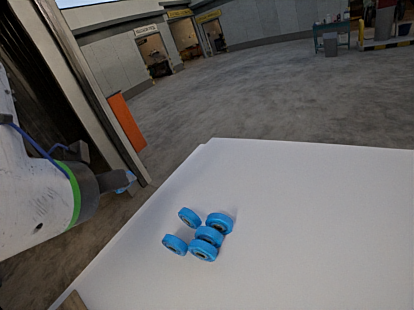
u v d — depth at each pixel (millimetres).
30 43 1650
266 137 2379
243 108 3338
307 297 280
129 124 3022
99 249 1694
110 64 7457
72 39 1456
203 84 5844
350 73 3294
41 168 178
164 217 555
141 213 604
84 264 1580
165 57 10372
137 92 8739
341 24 4469
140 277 411
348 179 446
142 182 2295
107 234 1840
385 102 2147
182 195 611
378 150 480
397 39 3951
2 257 129
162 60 10679
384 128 1772
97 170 2480
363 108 2203
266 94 3568
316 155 559
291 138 2196
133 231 543
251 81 4577
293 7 8014
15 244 134
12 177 136
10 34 1514
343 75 3304
